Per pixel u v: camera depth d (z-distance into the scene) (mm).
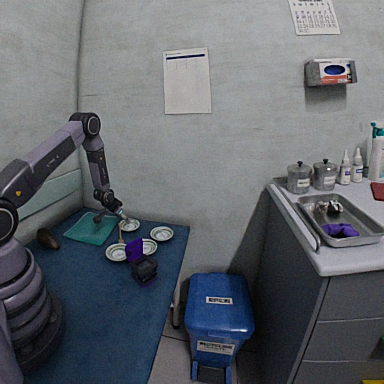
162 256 524
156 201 810
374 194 341
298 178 513
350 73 531
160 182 813
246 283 548
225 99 757
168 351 454
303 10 663
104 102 936
